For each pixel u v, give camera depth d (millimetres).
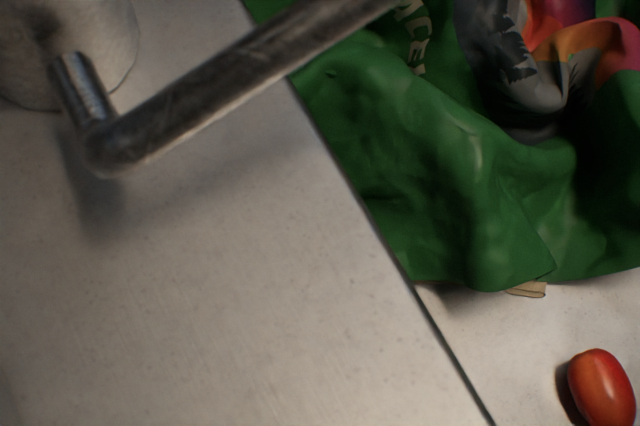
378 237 230
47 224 232
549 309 415
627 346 408
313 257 228
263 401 214
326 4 172
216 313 222
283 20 173
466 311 415
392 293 224
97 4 217
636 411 397
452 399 214
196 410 214
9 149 240
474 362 406
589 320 413
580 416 397
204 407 214
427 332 220
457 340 410
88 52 226
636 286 419
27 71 222
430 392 215
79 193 235
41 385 216
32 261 228
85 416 213
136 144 178
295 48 174
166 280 226
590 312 414
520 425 395
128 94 246
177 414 213
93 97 206
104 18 223
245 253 228
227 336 220
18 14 200
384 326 221
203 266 227
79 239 230
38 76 225
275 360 218
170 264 227
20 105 244
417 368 217
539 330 411
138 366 218
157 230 231
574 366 385
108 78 240
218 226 231
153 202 234
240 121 243
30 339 220
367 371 217
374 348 219
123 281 226
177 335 220
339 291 224
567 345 409
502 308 415
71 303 224
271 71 175
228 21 255
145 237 230
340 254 228
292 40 173
